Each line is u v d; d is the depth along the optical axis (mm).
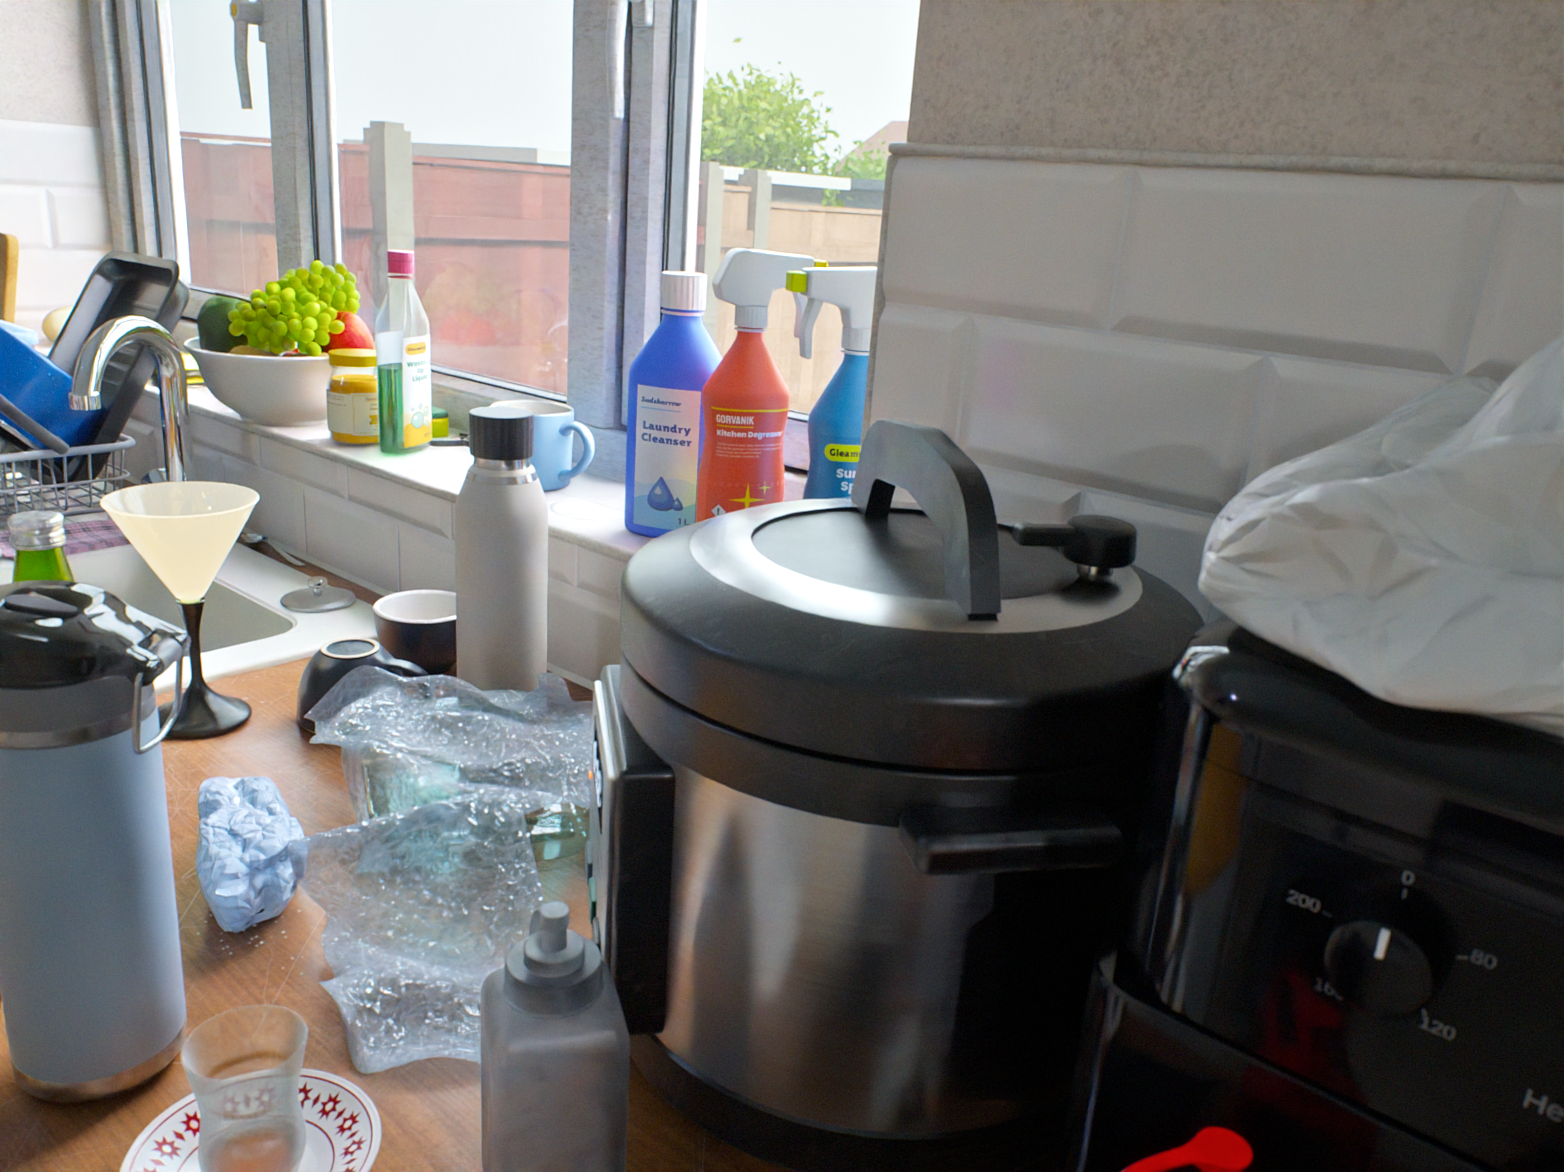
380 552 1354
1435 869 348
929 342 835
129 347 1611
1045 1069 572
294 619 1249
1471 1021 349
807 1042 552
